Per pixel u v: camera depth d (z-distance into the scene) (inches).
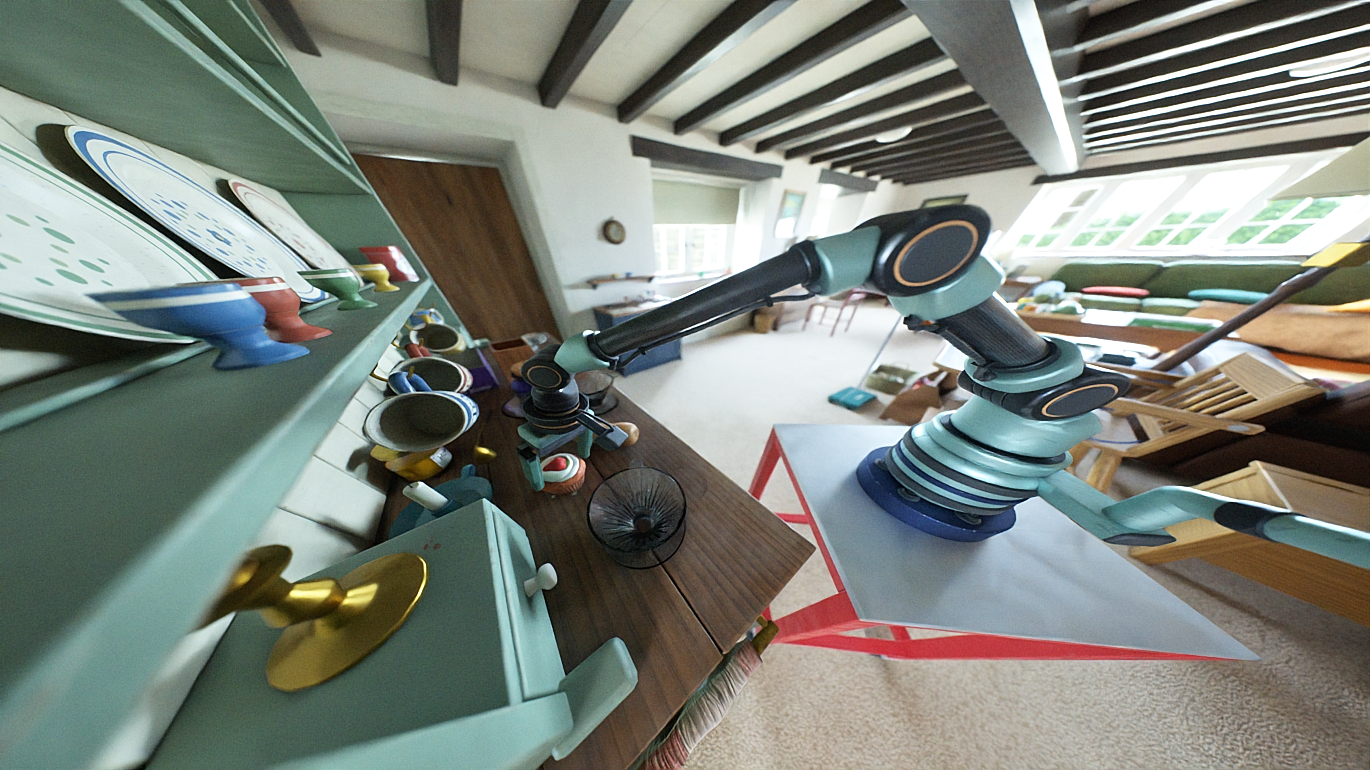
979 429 11.74
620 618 10.14
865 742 23.60
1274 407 22.61
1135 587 11.86
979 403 11.67
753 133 72.89
